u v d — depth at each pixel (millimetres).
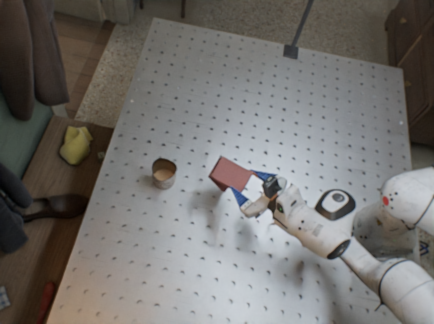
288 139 1377
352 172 1340
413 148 2368
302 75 1526
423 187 884
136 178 1246
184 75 1465
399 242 1135
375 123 1451
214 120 1383
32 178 1550
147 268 1117
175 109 1388
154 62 1480
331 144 1386
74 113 2238
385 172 1354
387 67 1594
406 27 2481
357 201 1289
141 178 1248
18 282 1363
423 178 901
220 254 1158
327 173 1328
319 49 2684
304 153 1356
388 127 1448
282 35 2711
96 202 1195
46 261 1406
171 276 1113
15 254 1407
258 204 1018
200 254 1152
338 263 1182
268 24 2749
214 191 1253
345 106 1475
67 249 1434
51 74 1277
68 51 2449
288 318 1092
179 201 1224
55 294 1357
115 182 1232
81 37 2514
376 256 1195
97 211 1181
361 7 2939
